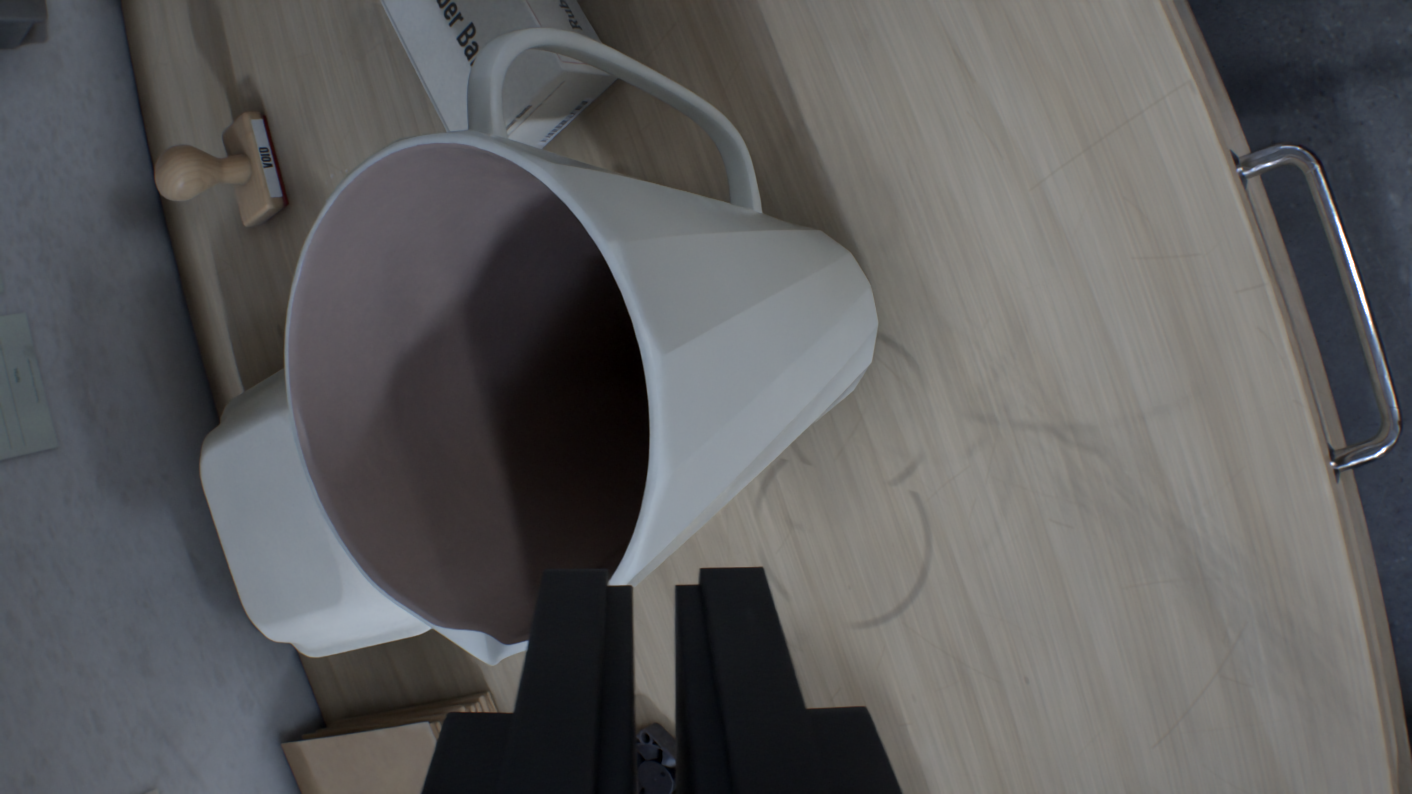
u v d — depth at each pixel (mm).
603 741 64
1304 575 356
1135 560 391
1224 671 377
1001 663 426
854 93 421
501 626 310
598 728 66
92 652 570
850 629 461
